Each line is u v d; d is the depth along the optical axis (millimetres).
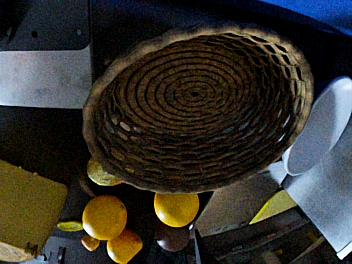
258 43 125
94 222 162
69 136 190
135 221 233
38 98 165
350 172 106
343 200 99
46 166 202
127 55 102
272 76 149
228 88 175
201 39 139
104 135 189
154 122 180
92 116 111
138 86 170
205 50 163
